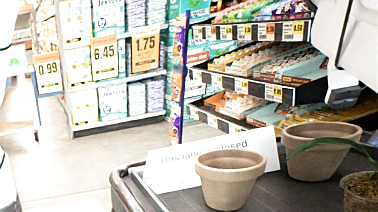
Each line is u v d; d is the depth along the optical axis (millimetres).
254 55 1252
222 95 1474
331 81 335
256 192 707
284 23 899
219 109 1375
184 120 3858
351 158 764
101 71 3712
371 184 513
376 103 976
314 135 730
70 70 3756
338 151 654
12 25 483
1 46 503
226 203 651
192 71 1406
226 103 1361
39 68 3898
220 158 694
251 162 658
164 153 770
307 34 841
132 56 3652
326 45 323
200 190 753
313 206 633
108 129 4066
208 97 1491
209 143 770
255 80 1040
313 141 486
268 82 987
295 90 898
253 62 1197
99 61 3664
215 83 1257
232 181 609
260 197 688
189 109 1483
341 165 745
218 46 3515
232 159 685
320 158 669
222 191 637
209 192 660
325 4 322
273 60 1129
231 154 684
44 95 4001
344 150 656
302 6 933
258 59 1201
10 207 609
